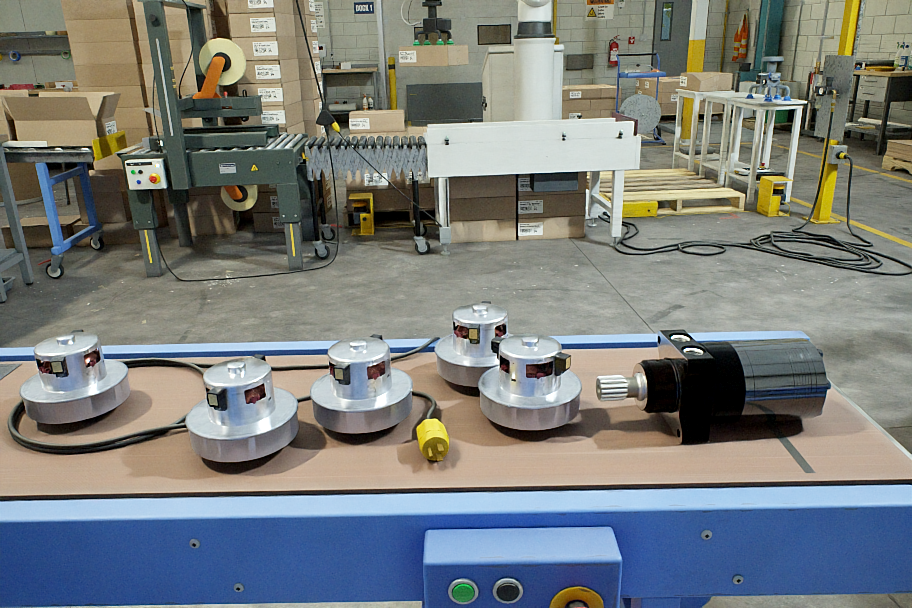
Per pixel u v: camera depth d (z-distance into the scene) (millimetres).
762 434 896
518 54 5477
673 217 5333
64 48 8210
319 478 831
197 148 4272
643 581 787
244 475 841
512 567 714
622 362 1105
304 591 796
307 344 1195
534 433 913
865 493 769
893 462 830
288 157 4087
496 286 3946
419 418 957
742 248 4514
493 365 989
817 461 836
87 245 5009
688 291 3784
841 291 3720
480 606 732
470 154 4336
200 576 790
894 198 5731
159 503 787
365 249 4731
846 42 4665
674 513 756
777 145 8591
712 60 12590
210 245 4935
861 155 7743
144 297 3932
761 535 765
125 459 881
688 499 768
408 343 1187
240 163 4079
